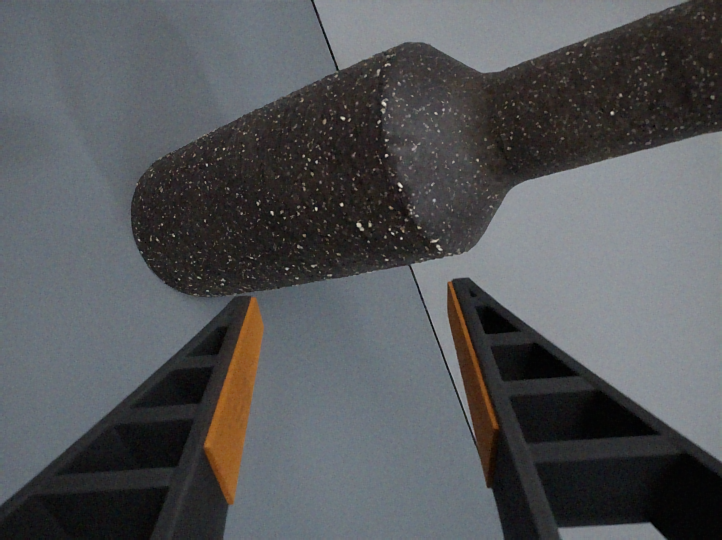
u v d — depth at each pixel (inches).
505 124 4.95
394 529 12.69
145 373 8.15
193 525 2.87
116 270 7.98
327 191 5.61
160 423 3.34
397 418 13.35
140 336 8.16
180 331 8.72
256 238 6.58
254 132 6.40
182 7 9.57
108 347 7.74
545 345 3.60
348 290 12.40
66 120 7.66
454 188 5.28
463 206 5.44
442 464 14.81
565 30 10.00
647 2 9.13
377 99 5.12
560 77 4.61
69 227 7.51
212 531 3.15
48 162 7.39
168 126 9.02
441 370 15.41
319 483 10.86
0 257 6.78
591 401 3.27
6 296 6.78
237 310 4.38
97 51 8.17
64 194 7.51
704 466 2.66
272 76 11.23
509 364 3.79
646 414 2.98
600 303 12.12
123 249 8.11
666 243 10.74
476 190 5.39
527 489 2.62
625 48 4.30
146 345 8.22
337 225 5.78
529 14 10.22
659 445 2.79
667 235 10.66
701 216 10.17
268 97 11.05
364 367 12.53
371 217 5.50
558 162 5.01
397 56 5.35
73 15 7.94
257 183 6.21
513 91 4.90
